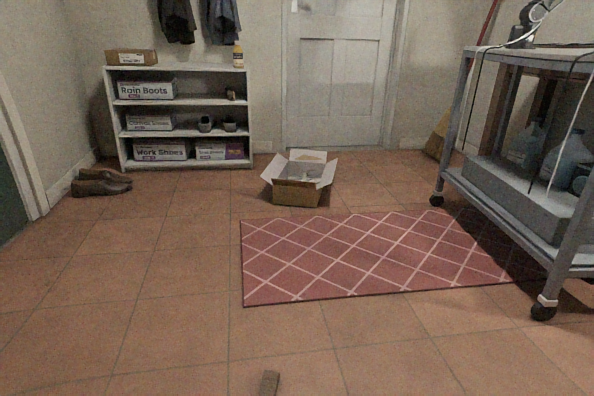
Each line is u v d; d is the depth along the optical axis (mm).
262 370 1016
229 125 2311
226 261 1472
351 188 2186
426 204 2014
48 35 1956
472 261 1518
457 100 1745
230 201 1973
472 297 1322
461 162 2676
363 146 2979
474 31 2635
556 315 1253
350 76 2741
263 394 930
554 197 1346
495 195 1535
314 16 2514
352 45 2650
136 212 1828
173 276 1378
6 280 1337
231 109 2542
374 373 1019
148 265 1436
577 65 1074
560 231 1219
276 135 2706
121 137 2271
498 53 1419
